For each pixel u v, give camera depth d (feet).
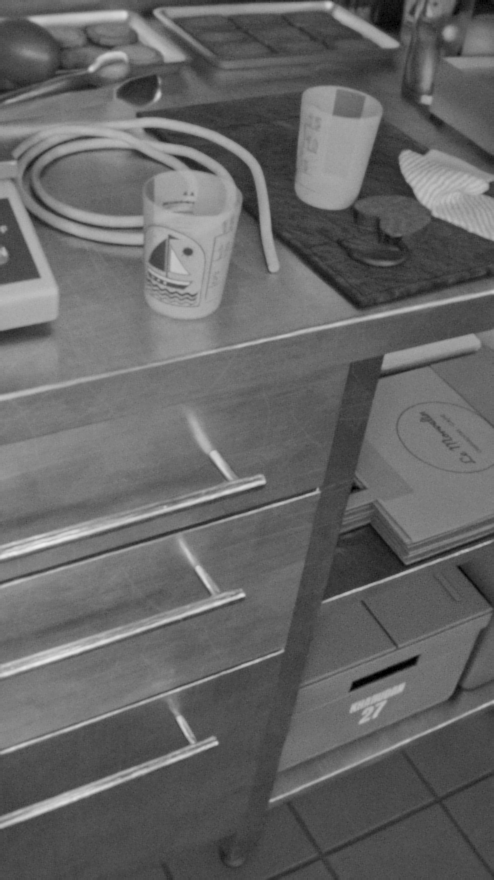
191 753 3.161
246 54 3.522
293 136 3.075
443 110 3.307
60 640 2.706
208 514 2.678
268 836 4.569
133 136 2.869
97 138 2.934
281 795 4.186
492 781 4.930
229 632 3.088
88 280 2.363
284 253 2.569
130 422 2.328
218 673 3.220
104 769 3.243
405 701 4.431
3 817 2.906
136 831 3.634
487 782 4.923
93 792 3.017
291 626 3.310
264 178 2.836
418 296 2.498
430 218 2.656
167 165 2.856
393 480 3.654
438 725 4.547
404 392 4.059
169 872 4.383
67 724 2.976
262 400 2.502
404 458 3.755
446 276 2.559
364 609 4.147
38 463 2.266
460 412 4.009
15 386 2.042
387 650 4.004
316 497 2.868
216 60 3.424
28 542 2.219
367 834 4.643
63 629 2.683
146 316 2.283
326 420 2.673
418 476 3.690
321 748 4.313
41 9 3.574
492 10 4.464
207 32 3.641
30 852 3.359
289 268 2.517
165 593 2.804
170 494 2.553
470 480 3.711
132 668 2.956
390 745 4.437
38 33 2.910
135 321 2.263
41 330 2.194
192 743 3.188
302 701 3.947
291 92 3.347
